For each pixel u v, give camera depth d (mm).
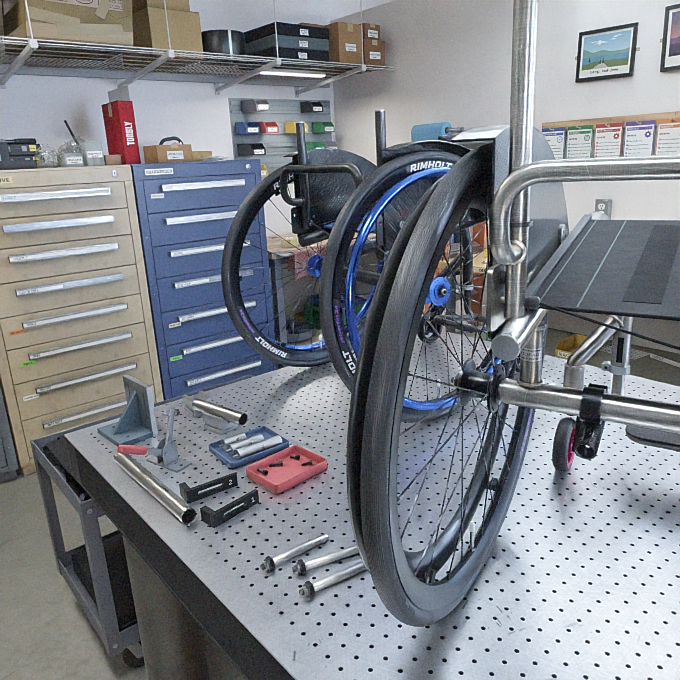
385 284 562
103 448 1306
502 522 921
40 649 1861
